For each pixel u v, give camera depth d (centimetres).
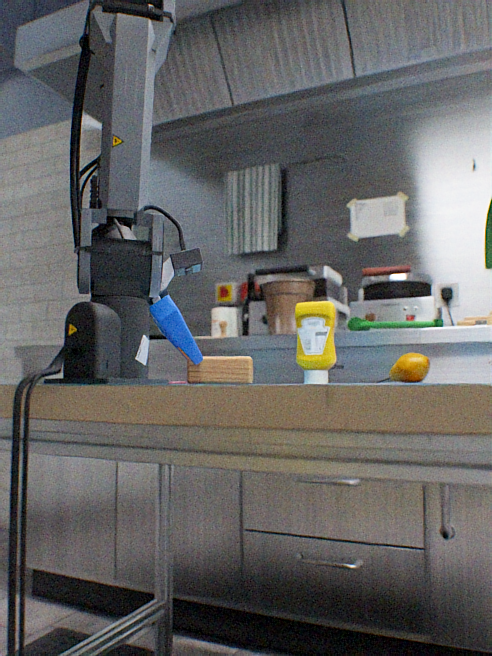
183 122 247.2
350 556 136.5
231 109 237.0
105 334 50.3
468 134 199.4
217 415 41.0
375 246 209.9
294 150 228.8
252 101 233.0
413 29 198.4
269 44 219.2
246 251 224.9
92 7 50.1
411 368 102.1
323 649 143.9
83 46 56.3
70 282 274.7
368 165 214.5
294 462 39.0
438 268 199.0
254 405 39.8
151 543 161.3
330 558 138.5
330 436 38.0
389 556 132.5
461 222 197.3
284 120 232.4
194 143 250.8
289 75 222.0
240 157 239.6
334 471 37.6
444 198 200.7
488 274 191.5
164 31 51.5
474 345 129.6
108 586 175.0
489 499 121.6
